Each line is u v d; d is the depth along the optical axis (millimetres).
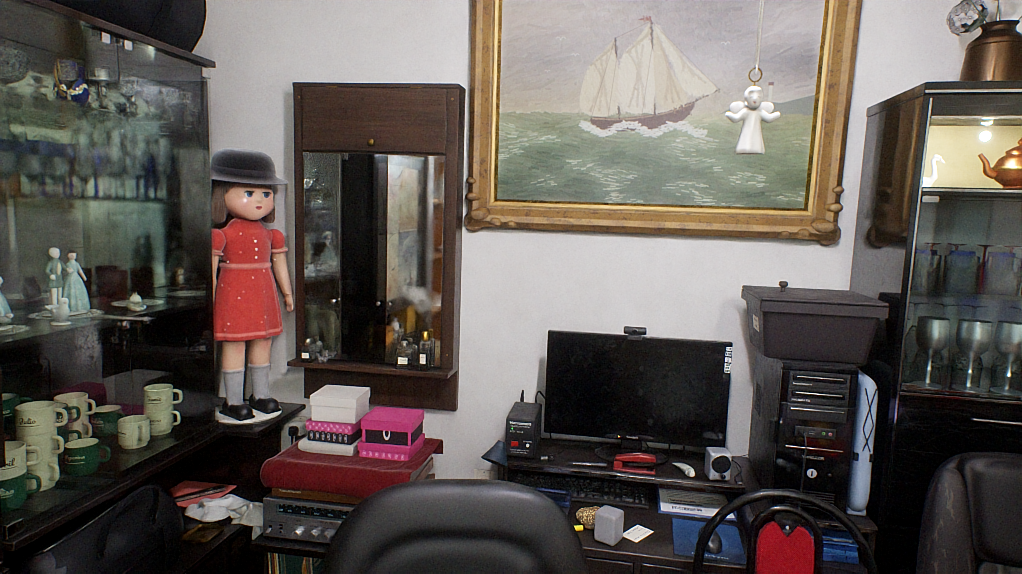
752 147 810
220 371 2563
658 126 2162
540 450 2194
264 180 2197
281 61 2377
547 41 2187
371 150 2248
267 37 2376
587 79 2181
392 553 1225
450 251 2256
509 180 2271
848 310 1726
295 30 2355
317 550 2014
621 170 2202
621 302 2267
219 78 2425
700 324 2230
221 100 2434
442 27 2265
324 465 2029
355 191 2373
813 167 2085
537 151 2241
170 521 1961
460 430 2422
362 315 2423
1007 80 1731
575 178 2231
